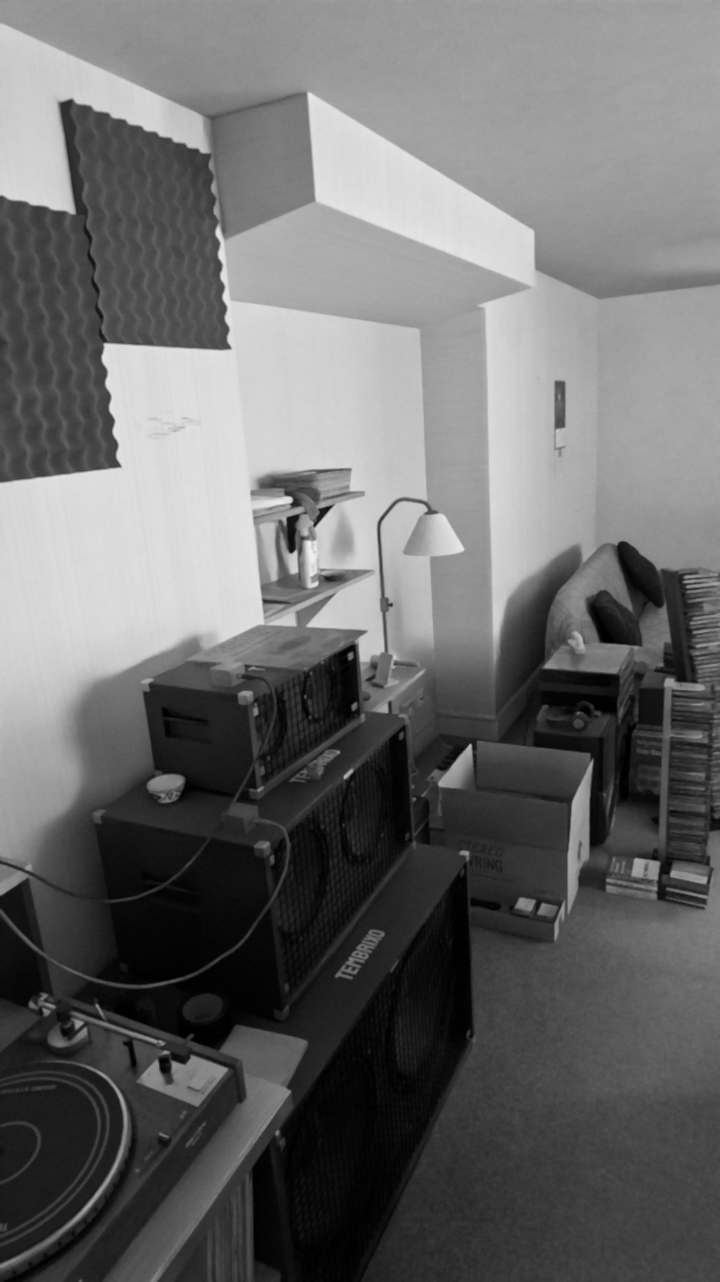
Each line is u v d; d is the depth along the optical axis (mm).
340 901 1904
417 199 2430
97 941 1821
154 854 1617
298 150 1904
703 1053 2260
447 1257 1762
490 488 4115
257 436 2851
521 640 4830
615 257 4353
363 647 3717
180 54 1621
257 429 2848
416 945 1990
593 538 6574
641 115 2164
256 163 1959
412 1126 1970
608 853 3291
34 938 1335
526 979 2604
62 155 1588
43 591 1620
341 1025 1585
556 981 2585
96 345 1668
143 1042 1192
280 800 1664
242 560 2225
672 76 1910
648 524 6444
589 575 4735
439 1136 2061
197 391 2006
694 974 2570
